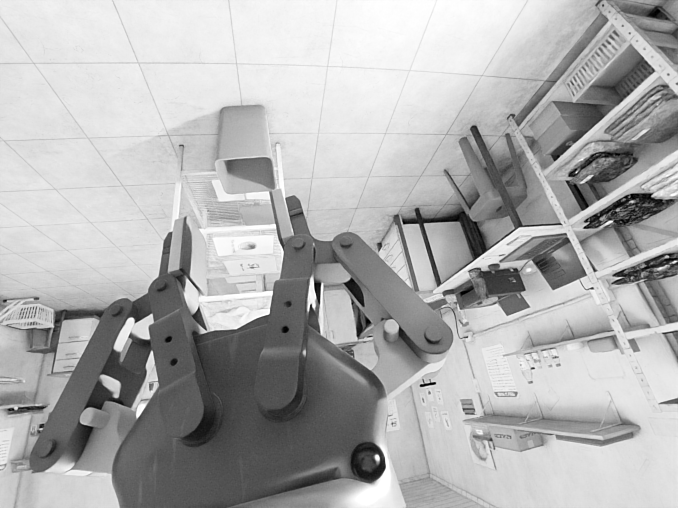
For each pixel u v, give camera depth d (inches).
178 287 4.69
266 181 61.44
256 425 3.30
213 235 91.72
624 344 48.32
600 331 65.59
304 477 2.89
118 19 41.47
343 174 81.73
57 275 110.66
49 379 146.92
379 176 84.67
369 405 3.27
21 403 134.23
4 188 67.09
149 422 3.47
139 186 74.02
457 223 107.92
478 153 80.99
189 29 44.27
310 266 4.55
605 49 47.86
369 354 174.78
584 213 53.88
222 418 3.38
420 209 104.61
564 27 51.33
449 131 72.03
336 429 3.16
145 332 4.82
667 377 53.41
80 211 79.06
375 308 4.28
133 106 54.30
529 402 86.86
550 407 79.65
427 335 3.56
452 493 125.19
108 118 55.63
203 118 59.21
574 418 72.68
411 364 3.72
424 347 3.53
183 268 5.01
